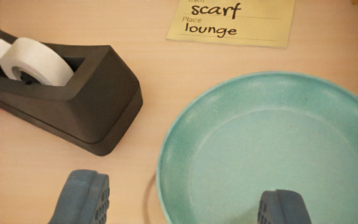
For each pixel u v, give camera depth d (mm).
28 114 355
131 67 394
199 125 335
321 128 324
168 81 379
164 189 301
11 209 338
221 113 340
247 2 411
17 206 338
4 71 364
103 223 134
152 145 347
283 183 306
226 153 326
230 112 341
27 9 462
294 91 333
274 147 322
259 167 316
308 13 393
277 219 125
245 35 390
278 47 377
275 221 124
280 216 126
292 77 330
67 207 121
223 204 305
